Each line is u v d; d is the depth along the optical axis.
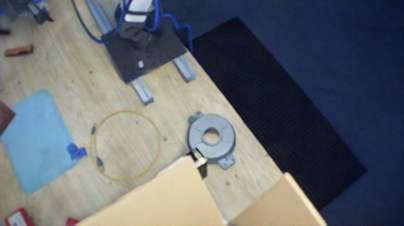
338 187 1.688
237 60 2.009
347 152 1.762
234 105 1.894
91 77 1.020
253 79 1.955
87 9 1.132
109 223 0.387
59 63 1.046
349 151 1.764
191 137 0.889
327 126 1.826
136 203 0.392
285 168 1.743
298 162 1.752
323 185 1.697
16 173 0.899
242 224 0.451
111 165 0.909
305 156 1.764
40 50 1.071
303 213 0.364
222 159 0.885
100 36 1.037
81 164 0.912
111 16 1.113
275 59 2.005
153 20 0.946
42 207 0.864
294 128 1.829
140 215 0.402
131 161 0.912
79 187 0.886
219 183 0.882
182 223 0.437
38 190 0.883
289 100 1.896
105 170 0.903
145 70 0.971
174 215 0.425
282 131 1.824
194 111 0.965
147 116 0.963
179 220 0.433
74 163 0.909
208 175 0.891
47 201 0.870
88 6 1.123
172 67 1.024
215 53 2.032
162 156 0.915
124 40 1.026
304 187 1.698
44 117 0.968
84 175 0.899
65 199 0.873
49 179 0.892
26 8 0.767
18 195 0.877
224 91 1.930
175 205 0.419
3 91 1.014
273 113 1.868
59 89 1.008
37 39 1.091
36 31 1.105
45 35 1.096
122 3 0.869
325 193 1.679
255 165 0.898
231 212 0.850
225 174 0.891
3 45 1.090
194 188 0.421
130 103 0.981
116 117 0.965
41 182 0.888
